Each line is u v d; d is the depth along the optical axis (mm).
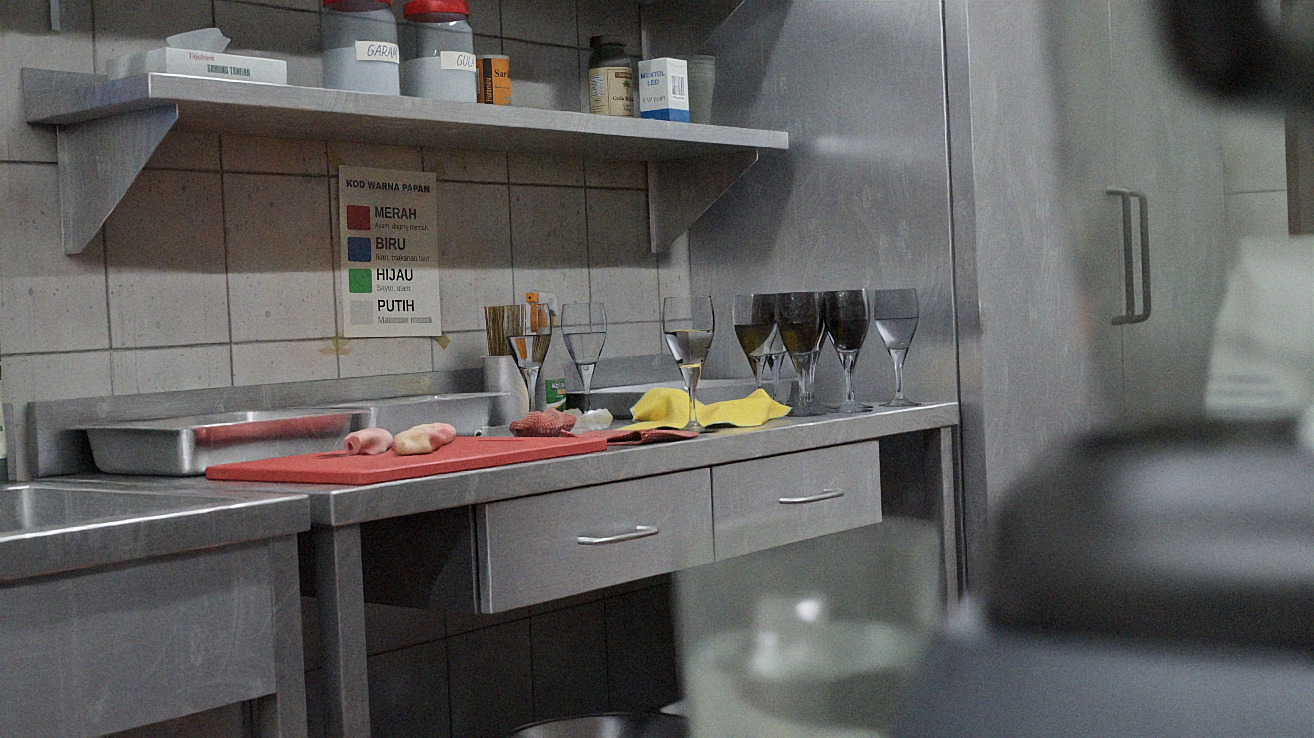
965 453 3021
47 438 2253
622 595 3206
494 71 2804
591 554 2236
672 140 2893
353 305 2697
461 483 2036
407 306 2788
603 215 3181
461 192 2893
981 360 2993
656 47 3260
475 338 2914
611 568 2267
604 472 2240
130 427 2159
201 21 2484
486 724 2918
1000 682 315
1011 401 3076
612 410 2924
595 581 2241
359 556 1924
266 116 2314
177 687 1733
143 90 2089
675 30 3229
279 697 1833
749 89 3266
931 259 3041
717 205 3328
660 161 3268
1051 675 308
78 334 2319
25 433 2255
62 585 1634
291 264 2606
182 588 1740
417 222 2809
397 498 1956
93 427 2207
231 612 1787
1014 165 3100
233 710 1837
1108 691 301
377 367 2739
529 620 3009
